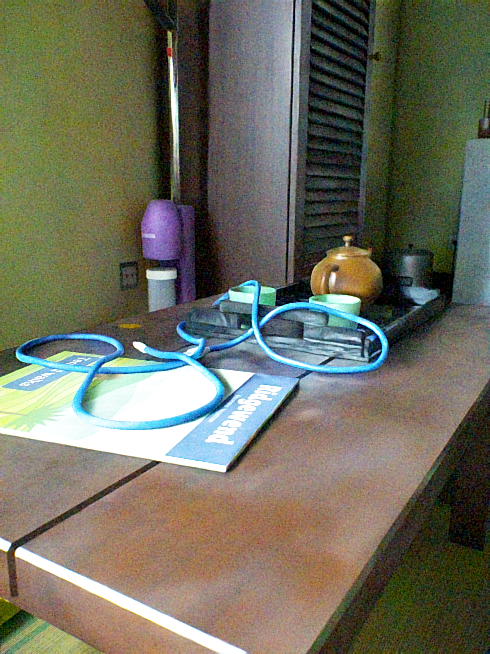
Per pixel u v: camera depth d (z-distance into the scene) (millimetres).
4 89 1280
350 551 328
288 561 319
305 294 1074
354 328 744
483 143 2706
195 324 800
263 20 1483
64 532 343
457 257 2857
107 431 470
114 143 1578
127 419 495
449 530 1053
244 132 1568
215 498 382
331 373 643
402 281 1001
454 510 1039
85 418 483
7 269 1345
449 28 3200
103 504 373
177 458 427
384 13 3115
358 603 305
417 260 3119
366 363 681
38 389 564
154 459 433
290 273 1578
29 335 1421
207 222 1680
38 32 1335
